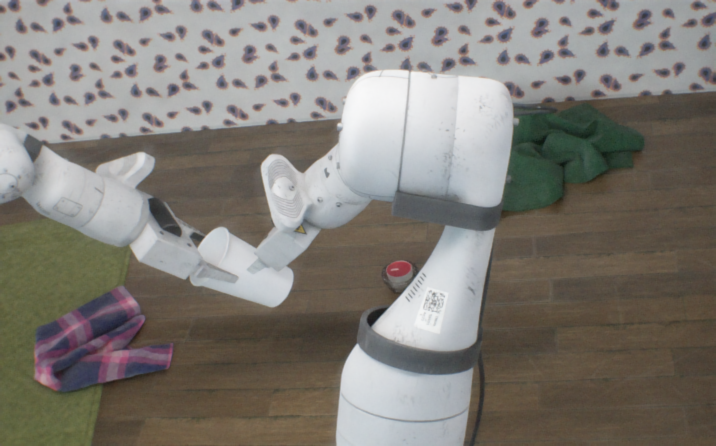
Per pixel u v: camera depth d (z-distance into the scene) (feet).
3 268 5.702
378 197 2.111
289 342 4.861
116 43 6.138
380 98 2.013
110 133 6.651
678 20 5.641
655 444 4.036
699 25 5.649
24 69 6.344
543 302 4.789
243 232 5.610
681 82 5.930
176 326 5.085
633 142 5.547
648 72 5.907
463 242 2.094
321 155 6.083
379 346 2.172
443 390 2.184
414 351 2.135
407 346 2.143
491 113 2.017
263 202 5.802
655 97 5.990
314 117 6.395
